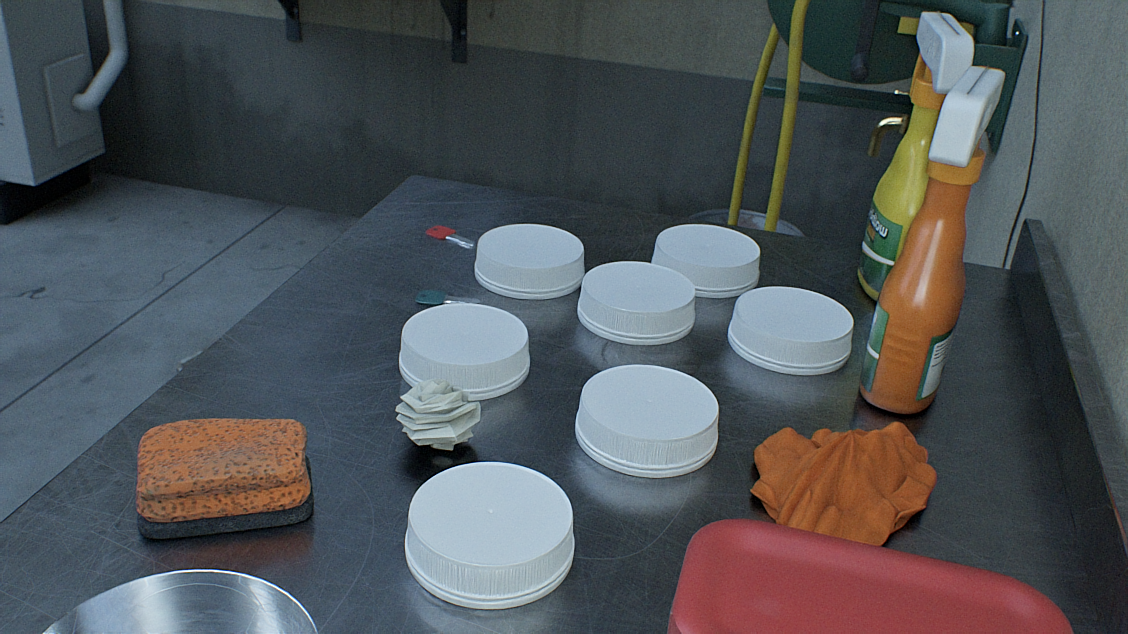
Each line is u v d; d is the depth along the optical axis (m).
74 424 2.107
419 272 0.882
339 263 0.888
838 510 0.604
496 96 2.812
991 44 1.231
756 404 0.732
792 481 0.621
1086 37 0.940
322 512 0.603
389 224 0.966
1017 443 0.709
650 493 0.636
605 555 0.585
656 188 2.806
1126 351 0.674
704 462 0.664
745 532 0.504
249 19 2.906
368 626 0.528
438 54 2.803
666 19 2.605
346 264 0.887
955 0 1.222
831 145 2.631
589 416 0.660
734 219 1.718
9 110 2.761
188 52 3.003
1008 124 1.218
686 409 0.672
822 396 0.746
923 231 0.692
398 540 0.586
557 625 0.536
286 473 0.579
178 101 3.084
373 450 0.658
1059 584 0.587
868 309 0.872
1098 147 0.832
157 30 2.998
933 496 0.651
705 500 0.634
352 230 0.949
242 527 0.582
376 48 2.843
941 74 0.785
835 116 2.597
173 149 3.163
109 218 2.986
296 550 0.573
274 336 0.775
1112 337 0.708
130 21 3.008
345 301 0.829
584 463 0.659
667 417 0.662
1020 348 0.827
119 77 3.102
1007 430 0.722
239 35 2.936
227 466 0.572
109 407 2.166
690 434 0.646
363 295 0.840
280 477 0.578
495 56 2.763
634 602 0.554
